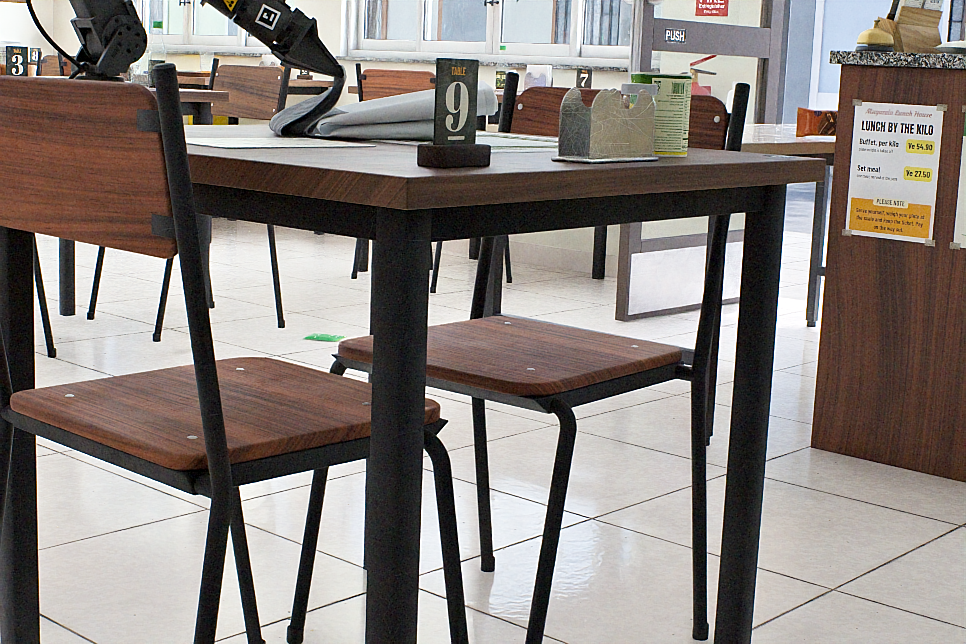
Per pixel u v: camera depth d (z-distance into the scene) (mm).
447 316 4970
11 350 1844
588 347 2110
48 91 1459
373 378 1410
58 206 1506
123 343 4284
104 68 1731
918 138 3139
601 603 2352
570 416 1861
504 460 3185
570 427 1857
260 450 1515
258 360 1925
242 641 2137
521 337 2167
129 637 2132
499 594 2374
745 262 1916
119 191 1419
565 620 2273
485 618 2268
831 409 3352
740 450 1952
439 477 1676
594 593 2396
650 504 2904
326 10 7102
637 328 4889
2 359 1703
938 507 2957
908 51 3274
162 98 1321
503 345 2099
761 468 1964
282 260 6172
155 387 1745
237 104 4679
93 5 1723
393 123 1872
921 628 2292
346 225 1427
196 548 2533
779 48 5514
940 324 3150
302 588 2132
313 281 5626
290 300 5165
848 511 2907
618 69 5919
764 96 5435
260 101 4584
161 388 1741
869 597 2424
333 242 6847
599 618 2287
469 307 5172
